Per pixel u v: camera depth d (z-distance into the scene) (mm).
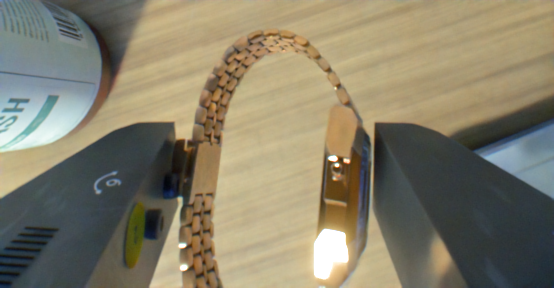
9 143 156
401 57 201
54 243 68
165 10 218
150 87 209
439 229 70
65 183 85
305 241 185
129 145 101
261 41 118
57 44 162
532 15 200
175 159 109
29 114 151
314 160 193
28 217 75
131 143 102
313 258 183
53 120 169
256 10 213
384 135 104
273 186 192
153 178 93
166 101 206
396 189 92
